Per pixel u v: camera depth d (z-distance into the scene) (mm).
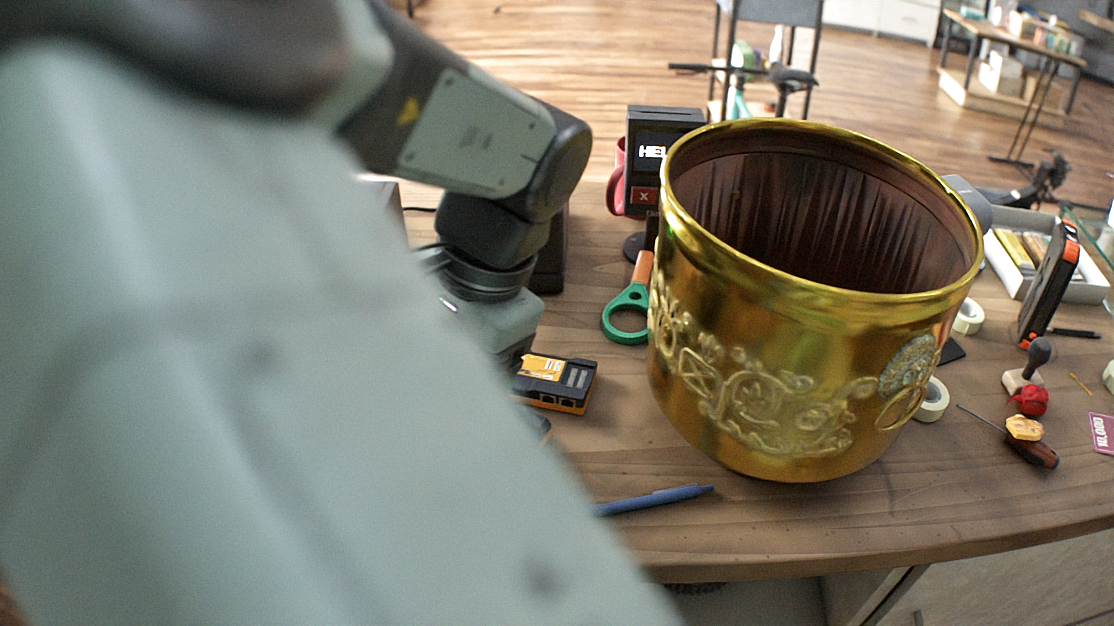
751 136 598
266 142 87
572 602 82
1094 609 798
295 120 105
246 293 67
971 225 468
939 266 538
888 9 4792
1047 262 662
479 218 419
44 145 54
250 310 66
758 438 502
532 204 389
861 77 4098
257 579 51
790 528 549
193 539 50
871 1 4768
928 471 585
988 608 654
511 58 4113
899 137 3362
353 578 55
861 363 430
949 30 3843
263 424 57
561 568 85
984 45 4878
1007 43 3466
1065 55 3438
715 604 786
